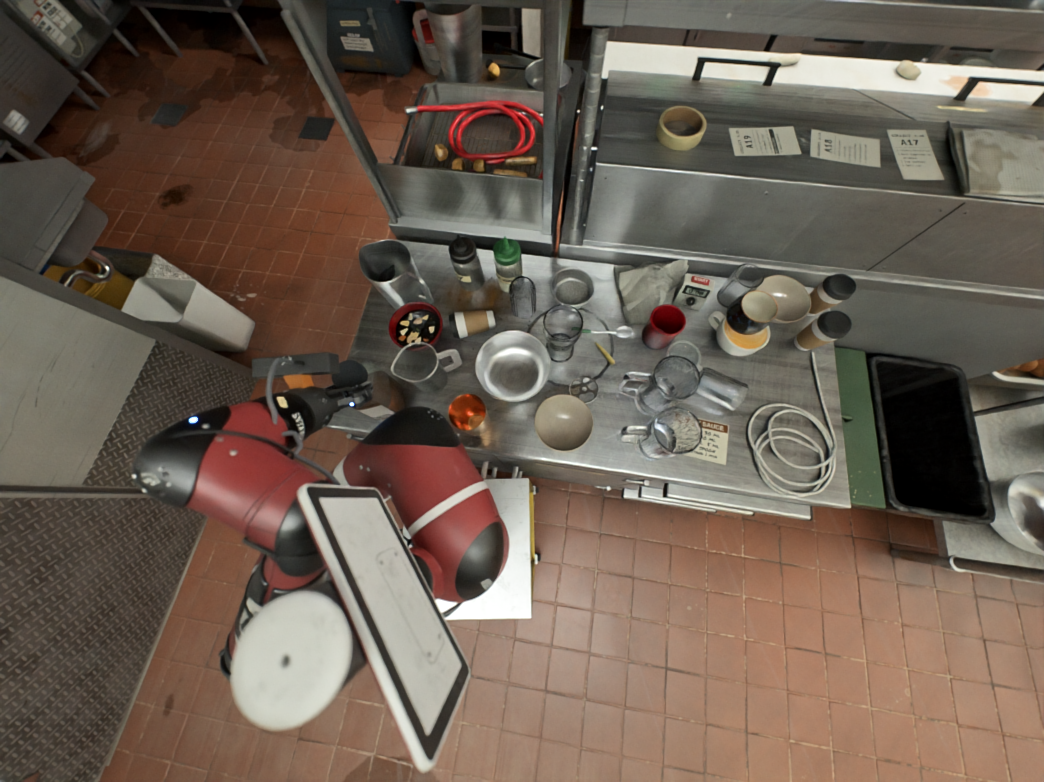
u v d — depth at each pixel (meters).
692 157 0.692
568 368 0.855
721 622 1.445
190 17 2.746
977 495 1.020
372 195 2.165
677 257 0.894
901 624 1.427
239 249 2.070
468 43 1.023
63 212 1.085
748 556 1.516
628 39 1.810
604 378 0.845
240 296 1.973
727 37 1.758
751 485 0.764
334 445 1.707
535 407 0.828
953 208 0.667
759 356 0.851
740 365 0.846
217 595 1.524
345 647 0.247
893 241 0.757
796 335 0.865
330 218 2.120
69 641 1.180
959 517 0.988
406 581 0.401
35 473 1.071
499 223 0.950
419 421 0.533
